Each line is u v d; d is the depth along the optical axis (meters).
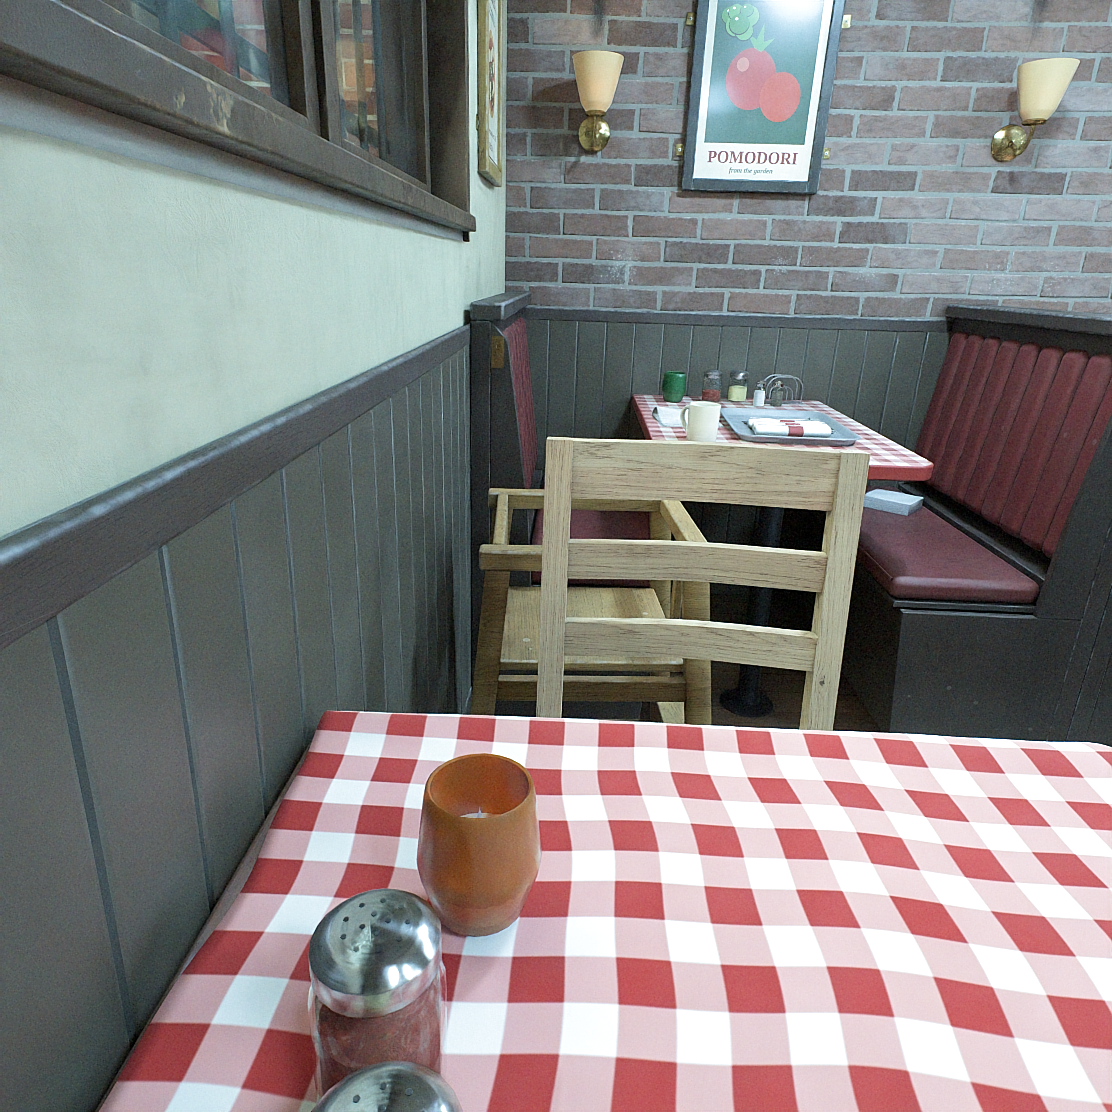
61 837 0.385
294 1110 0.395
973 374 2.416
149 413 0.466
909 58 2.373
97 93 0.375
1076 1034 0.451
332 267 0.795
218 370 0.552
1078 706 1.993
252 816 0.616
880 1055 0.433
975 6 2.325
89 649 0.398
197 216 0.516
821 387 2.705
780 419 2.149
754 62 2.370
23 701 0.354
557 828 0.593
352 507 0.862
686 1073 0.418
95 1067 0.426
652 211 2.533
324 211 0.765
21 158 0.357
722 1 2.321
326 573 0.776
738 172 2.471
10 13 0.310
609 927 0.506
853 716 2.184
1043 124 2.309
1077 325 1.934
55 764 0.378
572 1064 0.420
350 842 0.571
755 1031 0.442
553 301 2.635
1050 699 1.989
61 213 0.384
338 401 0.784
